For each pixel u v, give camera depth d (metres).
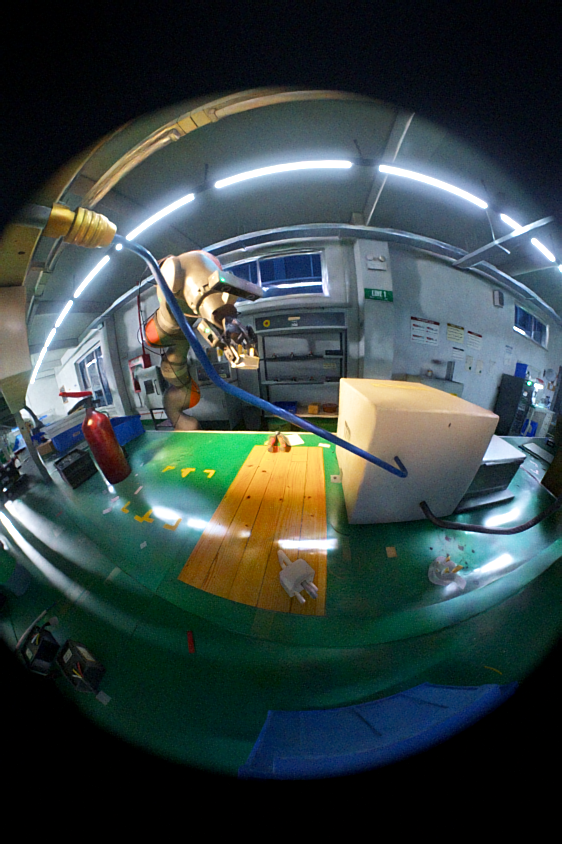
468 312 1.453
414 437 0.204
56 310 1.070
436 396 0.257
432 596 0.135
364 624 0.134
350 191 0.718
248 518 0.339
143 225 0.648
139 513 0.330
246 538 0.293
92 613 0.089
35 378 2.825
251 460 0.550
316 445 0.616
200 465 0.537
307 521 0.324
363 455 0.156
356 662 0.088
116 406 3.321
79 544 0.197
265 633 0.139
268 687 0.069
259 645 0.123
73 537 0.206
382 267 1.395
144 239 0.925
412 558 0.207
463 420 0.174
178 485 0.441
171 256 0.222
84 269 0.890
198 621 0.146
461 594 0.113
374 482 0.248
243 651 0.114
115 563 0.195
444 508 0.250
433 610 0.115
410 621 0.116
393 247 1.364
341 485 0.415
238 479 0.463
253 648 0.119
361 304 1.828
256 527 0.317
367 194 0.702
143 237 0.884
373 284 1.581
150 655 0.076
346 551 0.252
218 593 0.191
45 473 0.352
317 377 2.479
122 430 0.717
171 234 1.113
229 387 0.128
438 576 0.148
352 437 0.325
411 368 2.182
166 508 0.357
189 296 0.266
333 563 0.235
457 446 0.192
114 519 0.296
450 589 0.130
